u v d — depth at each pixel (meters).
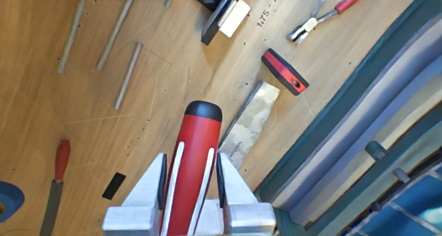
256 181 0.608
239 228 0.114
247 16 0.430
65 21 0.409
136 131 0.517
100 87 0.467
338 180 0.497
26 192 0.567
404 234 1.326
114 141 0.523
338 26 0.450
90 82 0.461
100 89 0.469
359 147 0.472
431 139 0.377
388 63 0.435
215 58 0.459
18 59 0.431
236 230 0.115
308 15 0.437
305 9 0.432
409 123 0.485
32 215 0.601
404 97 0.432
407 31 0.430
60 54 0.432
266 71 0.479
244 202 0.126
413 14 0.437
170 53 0.448
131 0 0.396
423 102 0.464
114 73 0.457
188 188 0.143
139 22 0.420
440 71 0.403
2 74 0.441
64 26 0.412
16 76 0.444
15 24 0.407
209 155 0.149
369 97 0.449
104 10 0.406
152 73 0.463
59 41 0.422
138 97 0.482
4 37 0.415
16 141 0.505
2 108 0.470
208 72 0.470
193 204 0.144
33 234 0.629
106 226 0.107
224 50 0.454
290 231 0.525
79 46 0.429
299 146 0.556
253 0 0.419
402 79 0.438
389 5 0.440
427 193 1.231
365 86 0.461
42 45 0.423
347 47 0.470
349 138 0.488
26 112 0.477
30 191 0.567
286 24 0.441
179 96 0.488
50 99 0.469
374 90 0.443
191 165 0.144
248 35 0.445
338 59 0.479
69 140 0.514
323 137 0.502
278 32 0.447
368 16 0.445
